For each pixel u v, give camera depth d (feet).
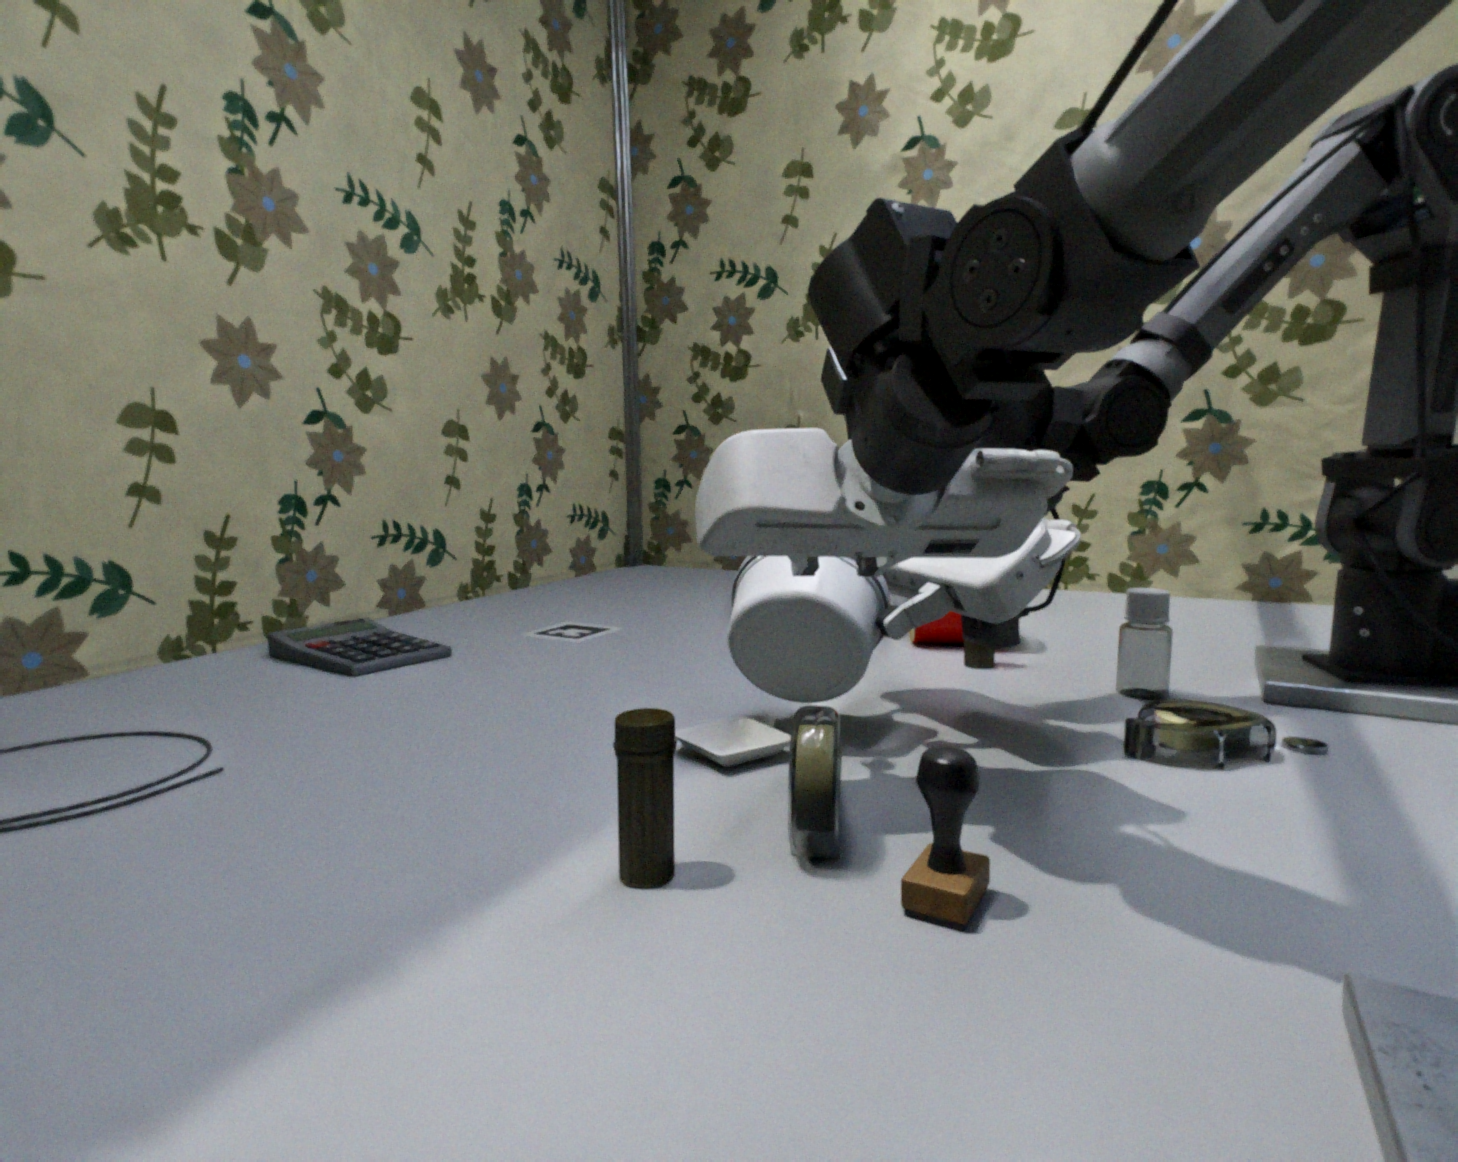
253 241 3.300
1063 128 4.219
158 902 1.521
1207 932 1.396
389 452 3.835
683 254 5.103
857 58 4.562
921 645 3.261
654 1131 0.998
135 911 1.498
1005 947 1.334
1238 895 1.508
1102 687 2.711
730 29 4.817
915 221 1.451
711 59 4.881
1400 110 2.284
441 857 1.626
